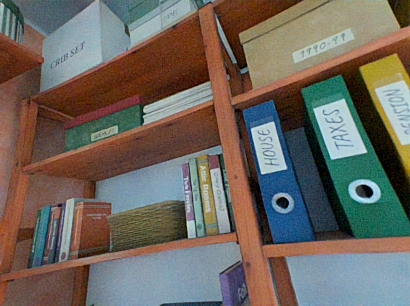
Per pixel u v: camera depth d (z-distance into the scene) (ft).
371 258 2.030
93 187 3.569
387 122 1.361
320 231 2.132
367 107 1.533
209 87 2.165
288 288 2.084
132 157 2.827
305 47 1.766
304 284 2.172
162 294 2.737
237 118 2.912
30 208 3.063
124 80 2.928
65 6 3.639
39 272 2.215
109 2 3.629
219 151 2.899
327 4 1.791
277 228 1.451
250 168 2.502
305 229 1.385
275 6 2.263
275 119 1.640
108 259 1.931
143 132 2.214
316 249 1.324
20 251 2.879
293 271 2.230
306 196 2.337
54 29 3.960
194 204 1.928
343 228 1.736
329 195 1.924
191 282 2.623
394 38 1.449
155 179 3.228
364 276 2.021
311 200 2.310
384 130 1.392
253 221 1.498
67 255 2.365
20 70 2.905
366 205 1.299
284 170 1.520
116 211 3.375
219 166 1.920
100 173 3.258
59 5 3.621
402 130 1.323
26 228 2.743
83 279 3.123
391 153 1.397
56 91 3.001
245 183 1.587
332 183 1.455
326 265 2.138
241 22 2.355
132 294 2.906
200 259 2.643
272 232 1.458
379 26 1.603
